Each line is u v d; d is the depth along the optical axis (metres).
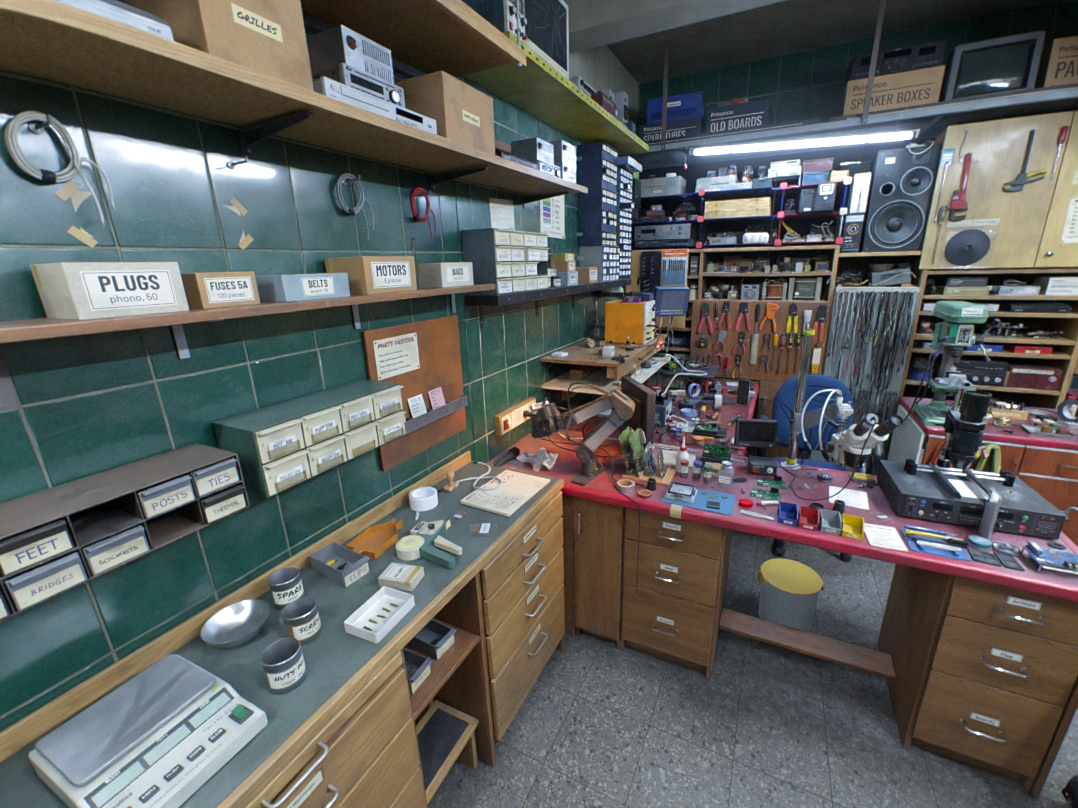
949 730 1.505
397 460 1.614
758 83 3.195
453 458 1.933
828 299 3.058
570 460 2.153
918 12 2.602
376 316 1.480
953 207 2.618
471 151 1.367
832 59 2.984
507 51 1.339
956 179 2.601
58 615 0.861
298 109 0.950
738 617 2.067
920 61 2.507
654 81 3.482
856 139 2.585
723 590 2.058
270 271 1.153
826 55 2.992
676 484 1.838
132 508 0.835
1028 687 1.370
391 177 1.469
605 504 1.870
